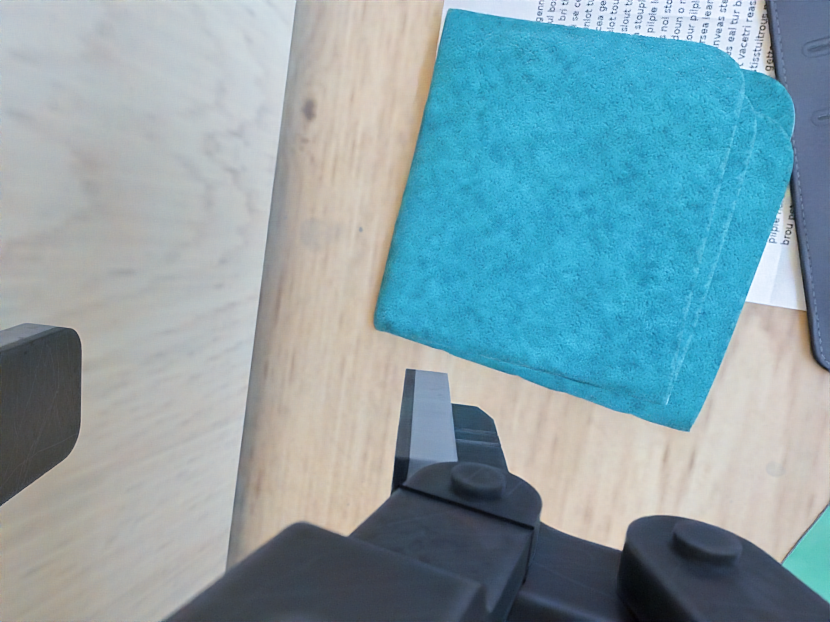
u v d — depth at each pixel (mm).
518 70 254
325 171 293
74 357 101
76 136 174
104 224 189
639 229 244
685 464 255
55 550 194
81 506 201
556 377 263
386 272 279
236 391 280
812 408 240
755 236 237
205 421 261
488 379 277
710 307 243
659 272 243
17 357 86
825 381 238
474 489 54
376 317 281
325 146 292
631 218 245
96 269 189
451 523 50
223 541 293
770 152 231
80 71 171
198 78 218
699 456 253
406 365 288
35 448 93
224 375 268
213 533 283
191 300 237
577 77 247
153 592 248
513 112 256
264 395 311
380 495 296
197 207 230
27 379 89
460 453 77
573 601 50
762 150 233
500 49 255
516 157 257
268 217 279
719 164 234
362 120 286
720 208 238
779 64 231
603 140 246
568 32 251
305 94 293
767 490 247
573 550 58
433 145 267
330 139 291
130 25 185
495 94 257
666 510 258
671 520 55
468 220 264
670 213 241
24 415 89
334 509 304
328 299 297
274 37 258
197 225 232
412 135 279
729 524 252
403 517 51
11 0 149
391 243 280
